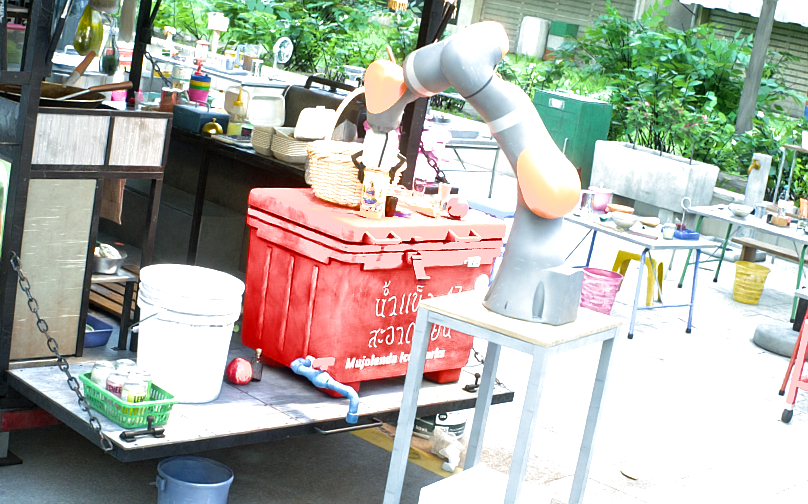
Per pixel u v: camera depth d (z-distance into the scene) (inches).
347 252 157.94
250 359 174.84
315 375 156.97
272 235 166.31
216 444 145.47
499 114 144.44
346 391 153.81
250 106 204.06
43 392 148.82
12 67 230.04
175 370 152.63
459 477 158.26
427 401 170.34
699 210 338.73
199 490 148.22
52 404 146.23
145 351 153.77
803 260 323.59
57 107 152.52
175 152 232.29
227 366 163.89
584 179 446.44
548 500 157.99
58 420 159.99
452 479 157.24
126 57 420.79
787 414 237.78
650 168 420.47
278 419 154.30
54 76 270.99
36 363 158.90
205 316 151.61
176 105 217.88
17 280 152.09
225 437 146.10
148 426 141.30
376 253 160.78
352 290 160.19
